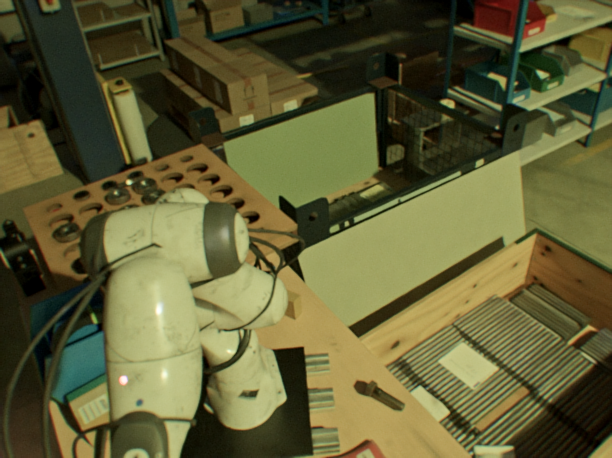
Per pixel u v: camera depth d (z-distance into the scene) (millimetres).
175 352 582
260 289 947
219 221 660
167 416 555
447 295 2126
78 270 1573
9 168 3778
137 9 5593
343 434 1186
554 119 3669
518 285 2499
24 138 3760
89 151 3580
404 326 2041
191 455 1117
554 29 3015
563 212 3200
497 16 2968
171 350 579
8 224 1627
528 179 3506
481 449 1793
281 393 1217
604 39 3743
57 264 1624
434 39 5787
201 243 654
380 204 2108
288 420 1169
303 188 3120
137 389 563
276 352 1322
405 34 5979
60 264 1623
